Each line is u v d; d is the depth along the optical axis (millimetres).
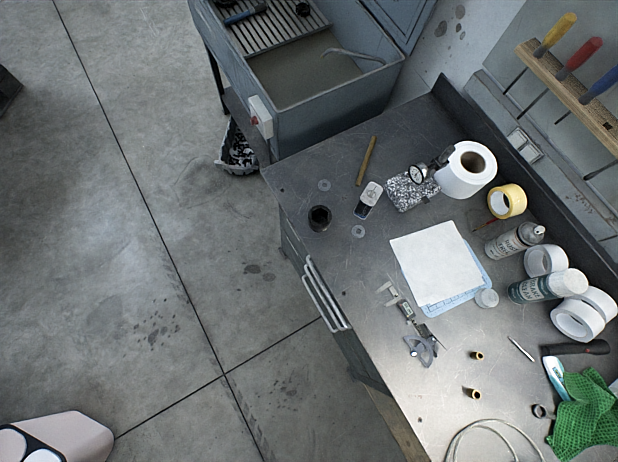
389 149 1113
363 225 1016
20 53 2261
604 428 830
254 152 1898
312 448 1586
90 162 2019
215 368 1678
